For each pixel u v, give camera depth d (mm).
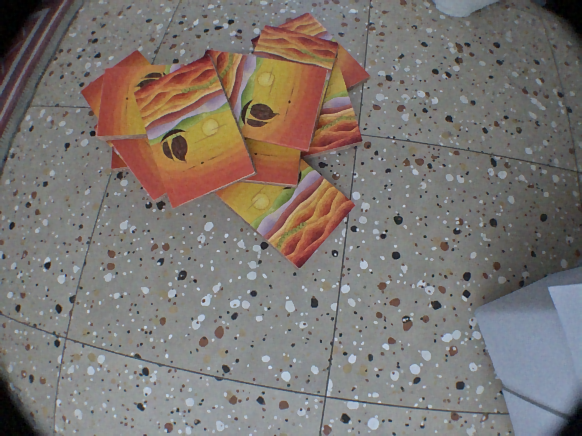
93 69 536
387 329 403
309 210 430
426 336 399
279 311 413
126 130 422
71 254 442
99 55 545
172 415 381
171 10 568
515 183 452
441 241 432
